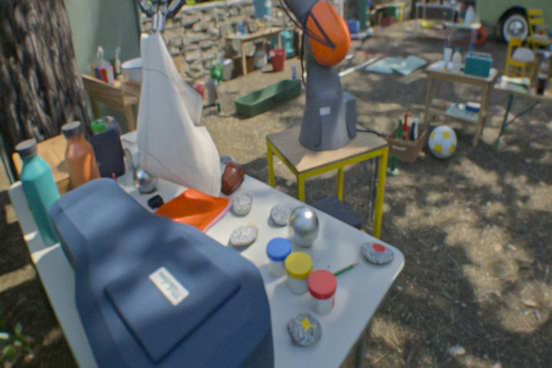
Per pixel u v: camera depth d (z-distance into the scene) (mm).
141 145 815
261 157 2794
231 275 464
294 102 3971
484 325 1348
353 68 5046
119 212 611
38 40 1123
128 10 1931
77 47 1750
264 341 403
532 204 2019
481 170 2410
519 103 3602
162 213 802
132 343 380
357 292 585
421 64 5091
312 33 1159
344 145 1362
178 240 521
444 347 1289
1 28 1021
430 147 2565
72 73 1300
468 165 2482
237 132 3299
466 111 2818
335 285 539
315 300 542
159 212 802
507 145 2727
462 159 2564
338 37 1159
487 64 2471
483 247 1742
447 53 2675
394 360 1263
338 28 1154
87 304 439
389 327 1395
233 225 766
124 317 402
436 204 2099
